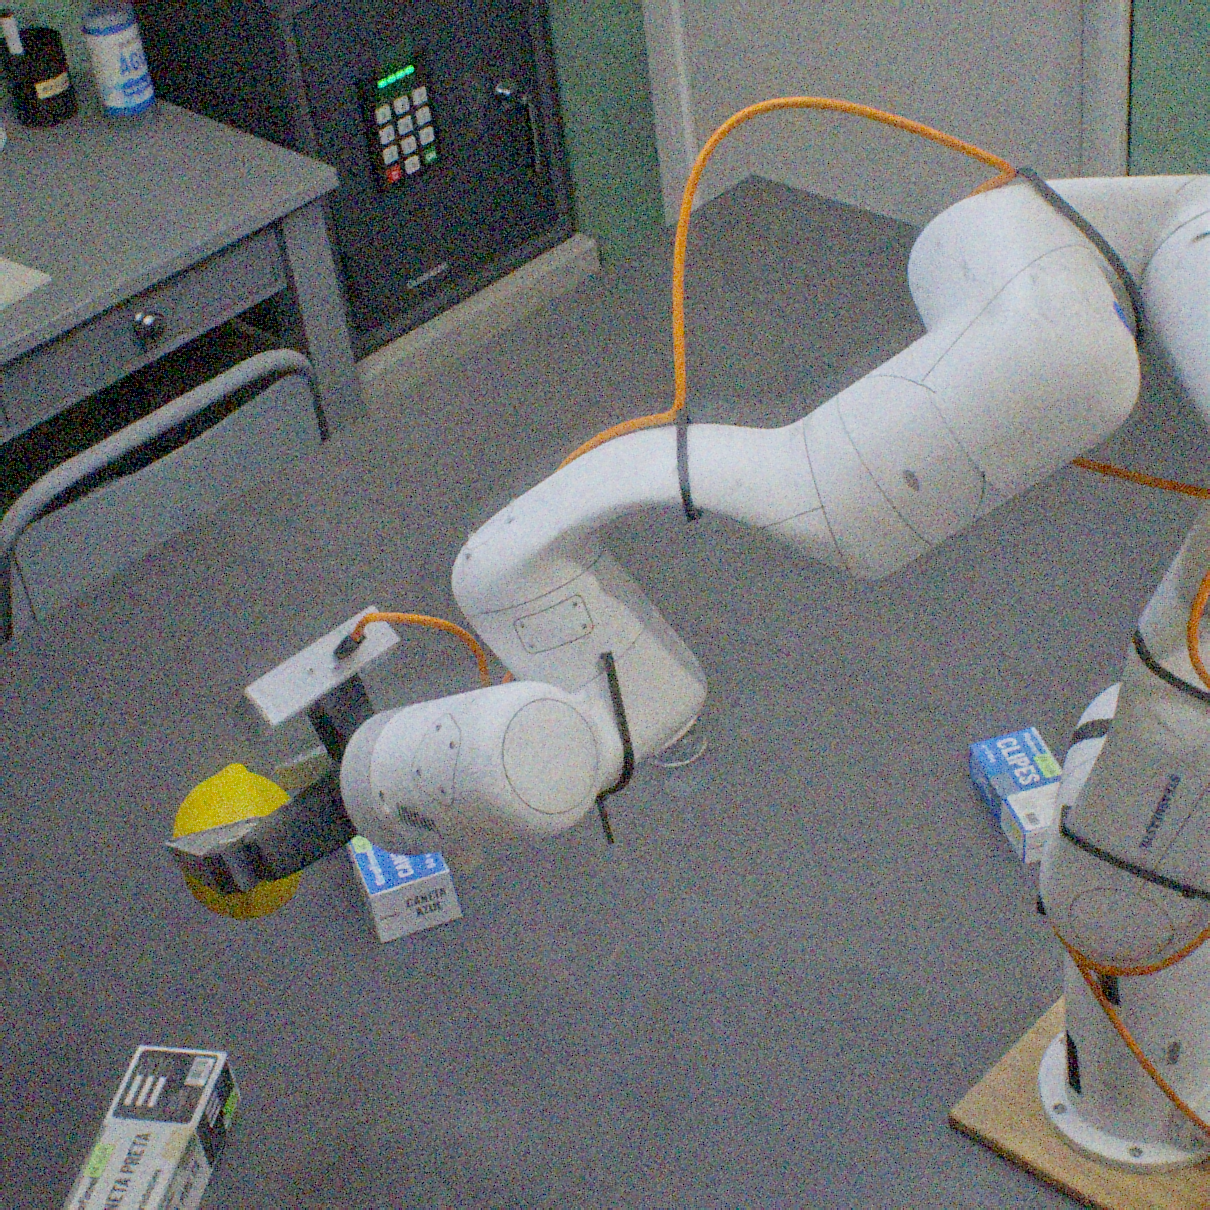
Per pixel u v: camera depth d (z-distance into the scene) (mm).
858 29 2637
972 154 1089
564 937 1641
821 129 2762
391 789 1126
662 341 2266
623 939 1633
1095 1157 1419
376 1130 1521
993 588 1900
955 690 1804
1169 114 2390
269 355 2310
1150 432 2050
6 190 2754
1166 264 1106
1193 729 1127
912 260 1111
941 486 1049
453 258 3044
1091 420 1034
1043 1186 1426
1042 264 1048
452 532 2050
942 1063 1512
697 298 2323
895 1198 1432
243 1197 1490
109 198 2706
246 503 2123
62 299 2524
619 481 1076
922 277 1098
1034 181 1088
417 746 1110
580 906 1664
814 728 1788
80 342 2576
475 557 1109
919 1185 1437
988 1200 1423
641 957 1617
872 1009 1555
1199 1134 1398
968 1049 1519
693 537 2003
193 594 2020
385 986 1623
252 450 2344
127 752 1859
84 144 2830
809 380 2180
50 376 2564
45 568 2222
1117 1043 1371
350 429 2203
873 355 2202
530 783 1072
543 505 1097
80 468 2186
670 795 1746
